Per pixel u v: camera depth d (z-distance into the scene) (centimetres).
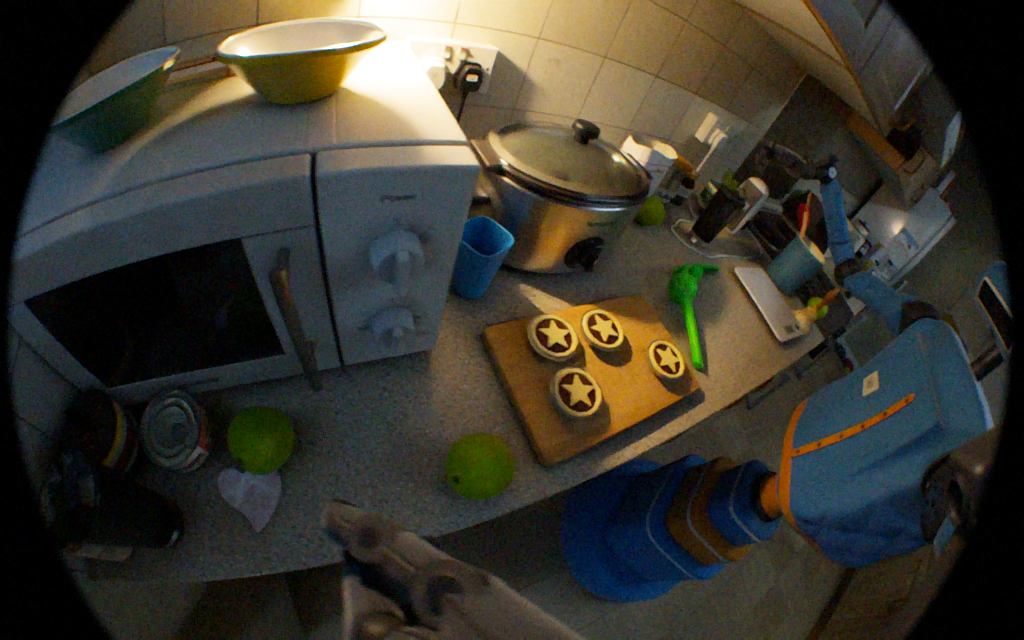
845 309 104.0
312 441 34.0
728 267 79.4
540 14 44.2
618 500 114.6
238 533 25.9
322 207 20.7
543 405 42.5
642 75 60.1
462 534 111.4
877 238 165.3
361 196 21.4
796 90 70.0
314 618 80.2
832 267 123.2
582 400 41.7
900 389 36.7
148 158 15.2
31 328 11.2
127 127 14.4
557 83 57.7
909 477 27.7
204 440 27.6
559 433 41.1
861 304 117.4
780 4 27.9
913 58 25.0
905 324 46.7
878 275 127.6
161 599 25.8
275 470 30.5
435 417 39.8
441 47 42.7
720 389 55.3
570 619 102.0
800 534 46.1
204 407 31.2
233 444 26.1
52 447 15.6
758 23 49.5
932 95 30.6
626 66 57.4
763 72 63.4
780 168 104.5
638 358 51.0
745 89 68.2
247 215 18.3
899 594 70.7
